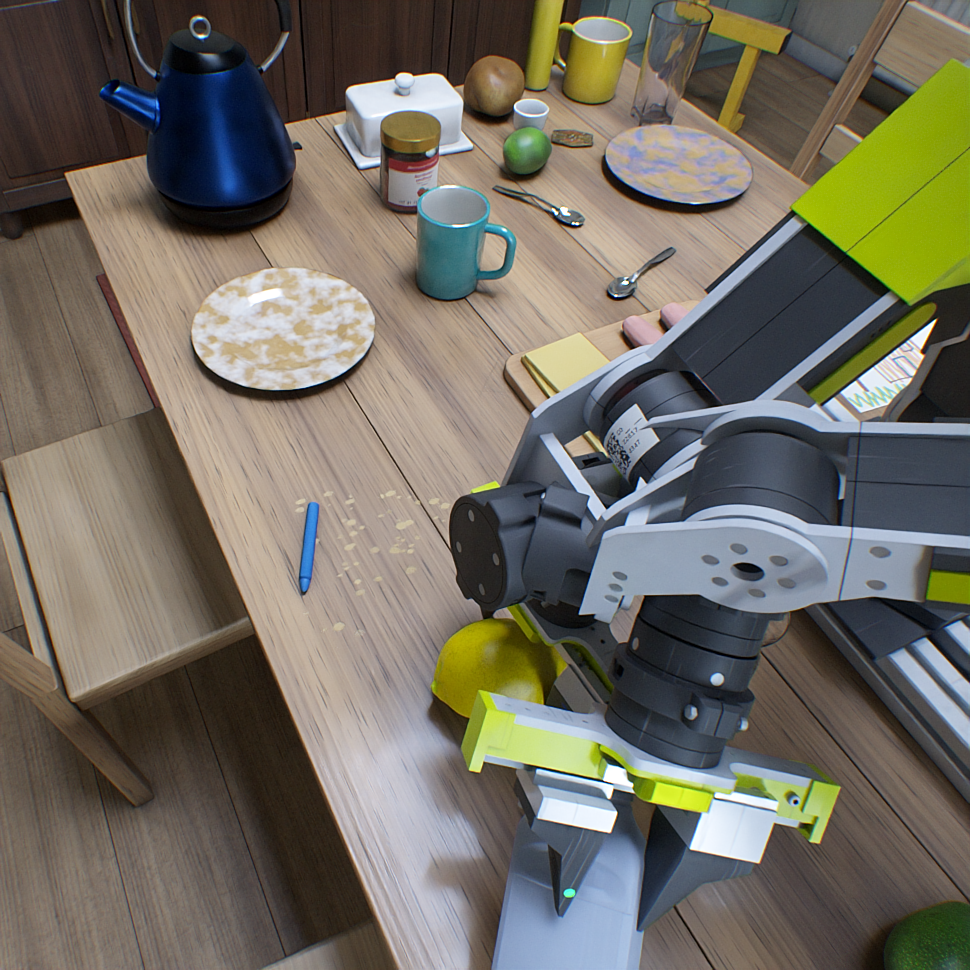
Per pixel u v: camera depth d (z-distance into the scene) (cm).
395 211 97.2
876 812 53.9
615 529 31.1
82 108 192.3
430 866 51.2
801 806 38.0
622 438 35.8
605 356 77.3
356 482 70.7
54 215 221.5
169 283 87.7
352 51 212.3
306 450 73.0
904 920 47.2
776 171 104.6
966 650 57.2
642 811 53.6
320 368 77.7
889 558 26.5
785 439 29.7
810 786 37.8
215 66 81.3
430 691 58.6
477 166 103.9
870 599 58.9
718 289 34.5
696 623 34.4
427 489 70.4
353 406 76.6
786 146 252.6
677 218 97.4
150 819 122.5
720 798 36.4
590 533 35.1
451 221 86.2
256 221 93.0
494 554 37.5
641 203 99.3
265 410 76.0
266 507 68.8
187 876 117.6
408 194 94.3
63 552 99.2
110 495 104.8
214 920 114.1
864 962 48.3
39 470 107.2
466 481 71.1
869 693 59.2
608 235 94.9
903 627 57.5
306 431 74.4
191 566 98.3
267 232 94.0
